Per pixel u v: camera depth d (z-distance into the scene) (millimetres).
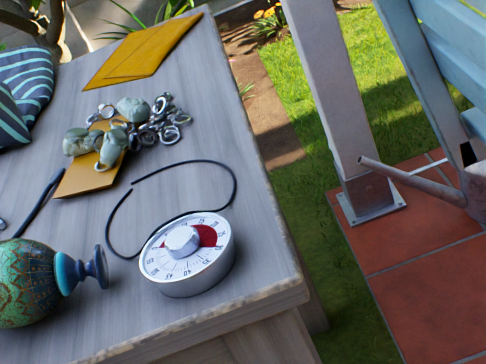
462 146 1015
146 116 727
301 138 2040
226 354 526
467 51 736
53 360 480
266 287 461
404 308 1353
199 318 463
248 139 639
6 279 481
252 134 650
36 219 664
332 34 1355
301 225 1695
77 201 664
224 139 656
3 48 2716
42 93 924
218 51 853
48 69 989
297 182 1857
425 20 849
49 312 510
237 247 509
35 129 866
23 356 497
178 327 465
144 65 902
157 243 517
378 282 1437
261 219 527
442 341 1255
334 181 1797
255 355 520
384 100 2043
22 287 483
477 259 1387
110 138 661
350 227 1617
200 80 798
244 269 485
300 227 1690
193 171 628
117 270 542
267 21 2810
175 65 869
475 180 1393
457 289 1342
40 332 513
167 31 987
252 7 3183
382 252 1507
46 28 2525
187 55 882
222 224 505
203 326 467
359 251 1537
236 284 475
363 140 1509
